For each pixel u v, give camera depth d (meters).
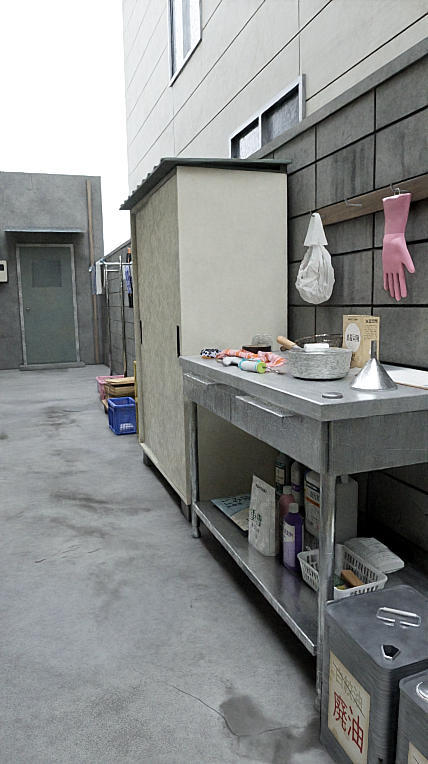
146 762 1.136
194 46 5.037
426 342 1.612
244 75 4.041
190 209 2.205
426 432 1.228
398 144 1.662
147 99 7.109
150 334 2.996
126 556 2.109
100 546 2.201
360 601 1.163
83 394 6.011
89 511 2.581
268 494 1.728
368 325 1.660
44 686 1.377
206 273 2.267
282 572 1.632
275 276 2.379
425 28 2.217
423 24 2.225
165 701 1.320
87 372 7.992
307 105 3.194
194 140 5.313
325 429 1.144
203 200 2.218
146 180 2.438
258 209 2.308
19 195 8.268
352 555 1.584
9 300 8.433
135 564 2.042
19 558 2.101
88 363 9.002
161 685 1.378
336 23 2.835
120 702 1.318
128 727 1.236
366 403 1.154
